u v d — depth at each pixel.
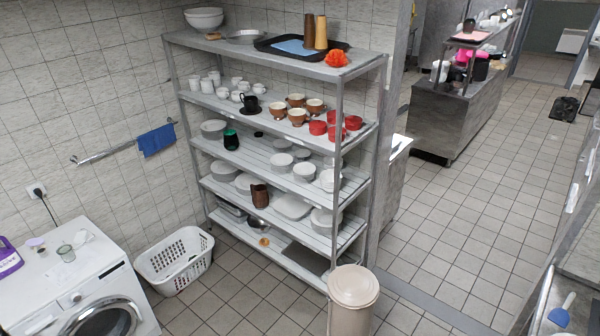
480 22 3.864
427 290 2.738
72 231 2.145
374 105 2.043
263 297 2.717
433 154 4.385
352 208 2.579
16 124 1.892
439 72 3.649
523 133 4.781
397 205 3.211
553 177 3.931
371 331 2.468
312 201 2.115
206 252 2.772
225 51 1.980
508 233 3.228
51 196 2.159
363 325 2.162
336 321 2.184
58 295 1.768
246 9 2.328
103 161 2.337
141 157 2.547
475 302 2.641
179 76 2.558
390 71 1.879
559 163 4.160
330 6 1.925
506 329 2.459
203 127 2.725
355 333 2.190
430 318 2.541
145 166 2.598
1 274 1.840
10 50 1.764
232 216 3.122
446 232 3.256
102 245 2.043
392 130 2.188
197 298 2.723
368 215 2.470
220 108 2.279
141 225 2.754
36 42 1.836
